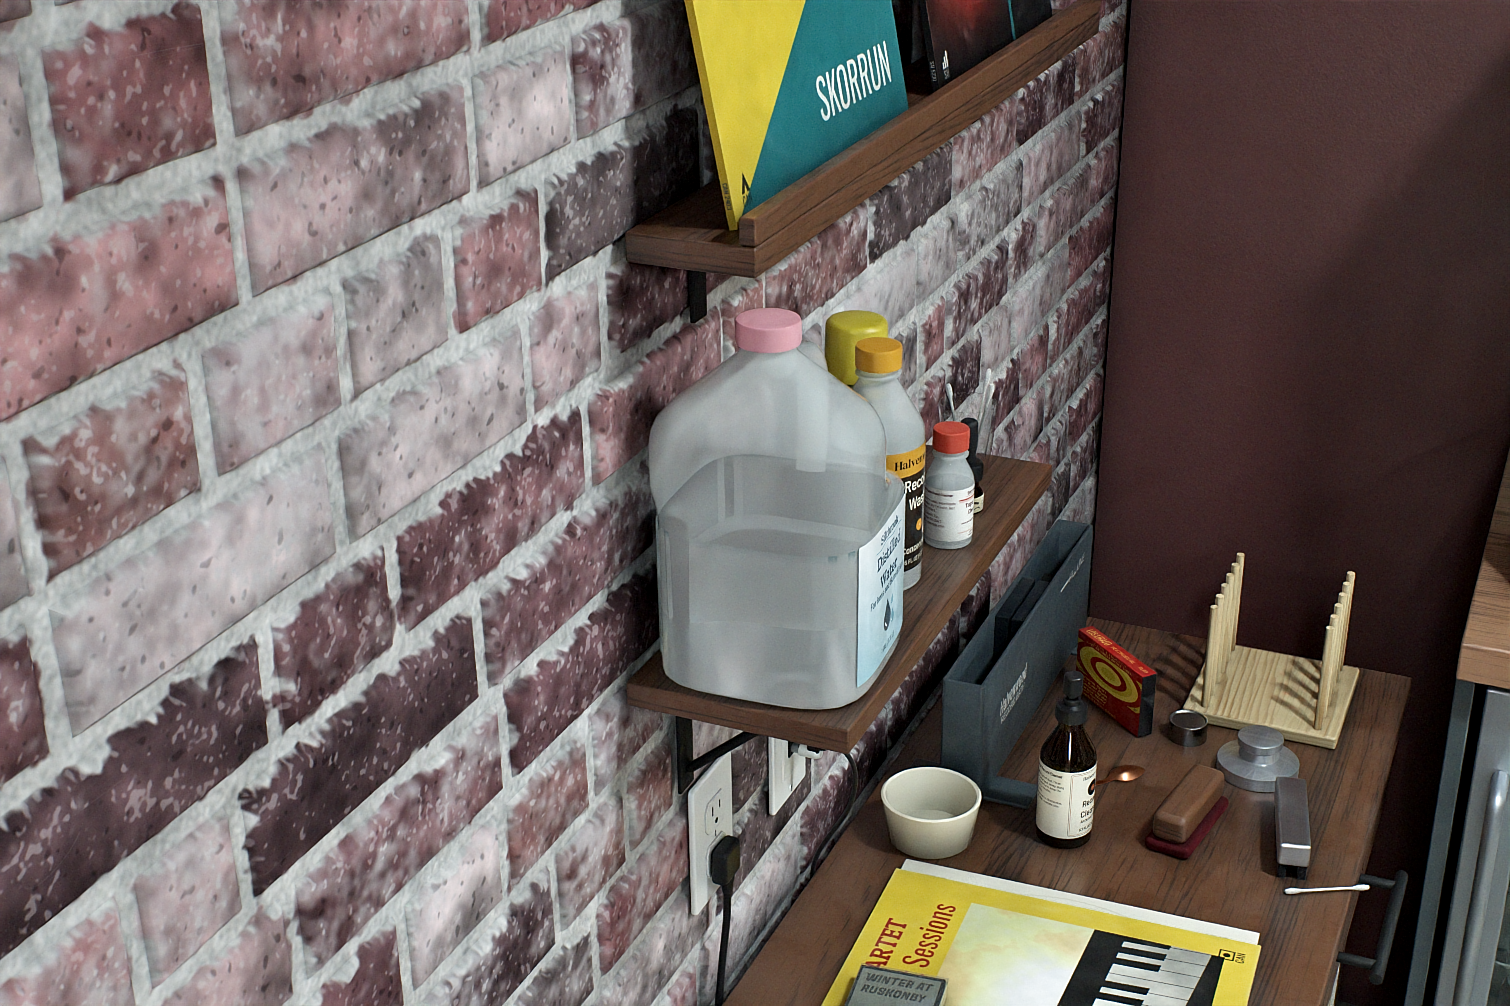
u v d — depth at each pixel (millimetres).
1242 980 1584
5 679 800
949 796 1800
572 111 1162
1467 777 2226
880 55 1439
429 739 1117
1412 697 2543
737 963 1644
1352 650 2551
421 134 1010
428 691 1108
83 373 810
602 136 1201
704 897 1530
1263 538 2541
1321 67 2282
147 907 911
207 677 926
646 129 1251
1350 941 2723
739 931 1635
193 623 905
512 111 1087
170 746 905
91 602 839
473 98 1060
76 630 833
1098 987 1578
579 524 1250
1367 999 2748
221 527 912
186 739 915
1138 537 2613
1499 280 2294
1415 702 2544
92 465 824
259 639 963
